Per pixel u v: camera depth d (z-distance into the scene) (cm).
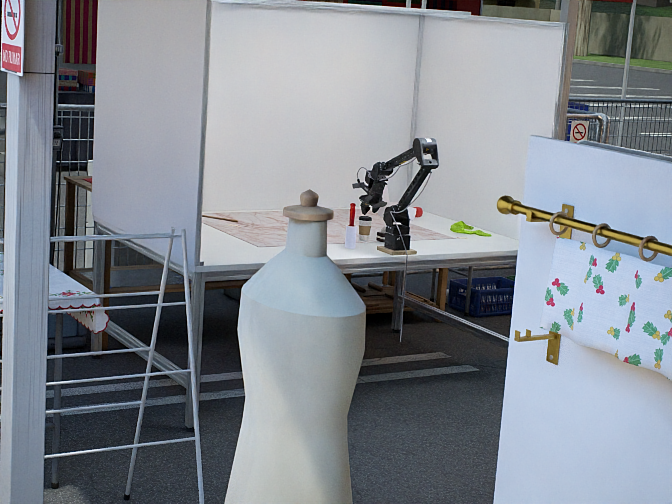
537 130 623.1
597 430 209.8
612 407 206.6
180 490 480.4
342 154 693.3
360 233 606.8
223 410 574.8
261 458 238.2
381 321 753.2
